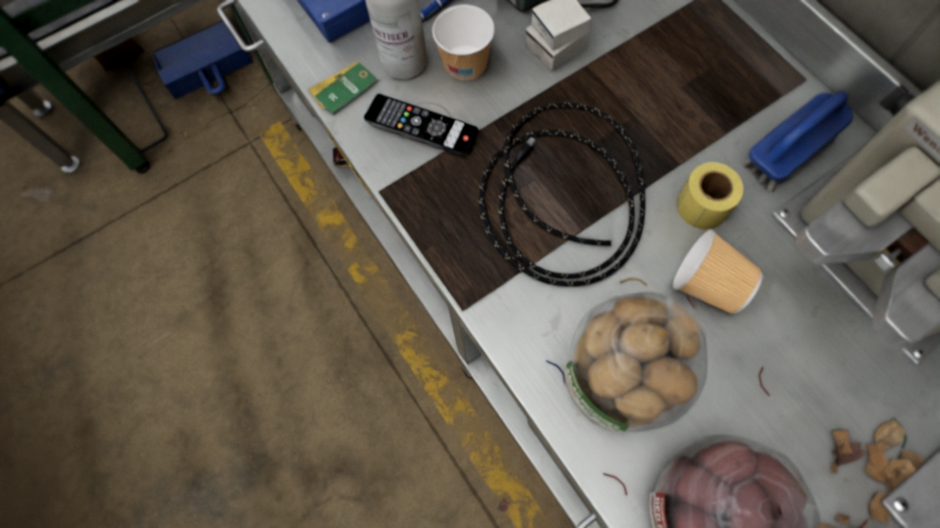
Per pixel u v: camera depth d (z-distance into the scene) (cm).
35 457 165.5
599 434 80.9
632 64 101.2
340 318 177.1
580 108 97.9
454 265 89.5
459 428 165.2
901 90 71.7
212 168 195.8
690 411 81.6
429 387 169.3
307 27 106.2
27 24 145.3
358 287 180.2
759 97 98.2
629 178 93.7
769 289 87.3
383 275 181.3
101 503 160.9
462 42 102.6
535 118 98.0
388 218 95.0
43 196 194.0
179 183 194.2
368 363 172.2
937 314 63.6
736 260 81.2
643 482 78.6
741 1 104.3
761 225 90.8
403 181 94.6
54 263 185.7
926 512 75.5
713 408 81.7
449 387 169.2
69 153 199.4
